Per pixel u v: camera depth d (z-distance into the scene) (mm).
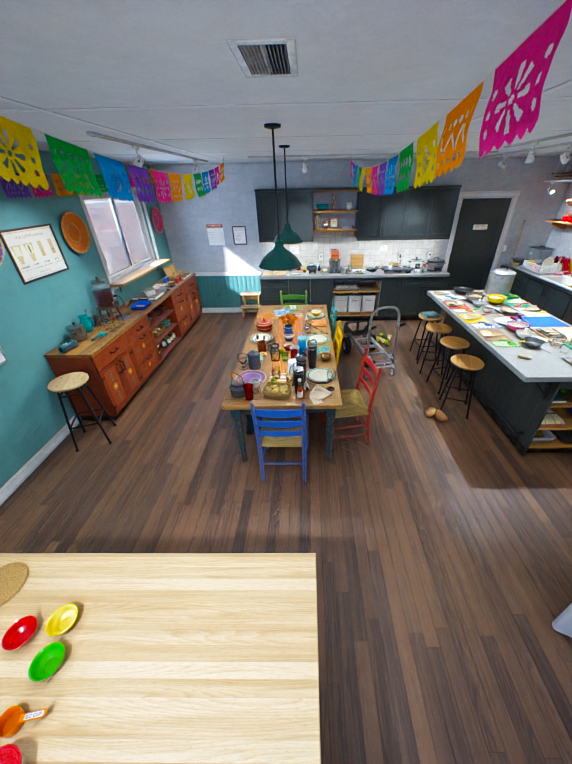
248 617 1185
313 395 2605
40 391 3036
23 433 2851
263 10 711
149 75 1104
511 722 1517
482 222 5599
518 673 1668
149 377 4326
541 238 5727
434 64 1055
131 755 901
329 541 2304
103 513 2535
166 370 4509
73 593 1266
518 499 2580
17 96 1318
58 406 3252
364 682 1648
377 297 5944
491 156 4670
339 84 1245
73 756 901
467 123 898
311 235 5433
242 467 2926
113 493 2702
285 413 2304
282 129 2210
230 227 5672
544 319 3440
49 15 714
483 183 5269
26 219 2903
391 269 5575
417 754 1437
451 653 1744
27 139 1086
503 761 1416
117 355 3500
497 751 1441
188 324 5605
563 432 3038
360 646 1777
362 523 2423
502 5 710
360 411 2910
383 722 1525
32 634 1119
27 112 1589
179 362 4709
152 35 817
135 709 981
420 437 3230
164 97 1375
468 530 2358
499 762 1413
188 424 3471
